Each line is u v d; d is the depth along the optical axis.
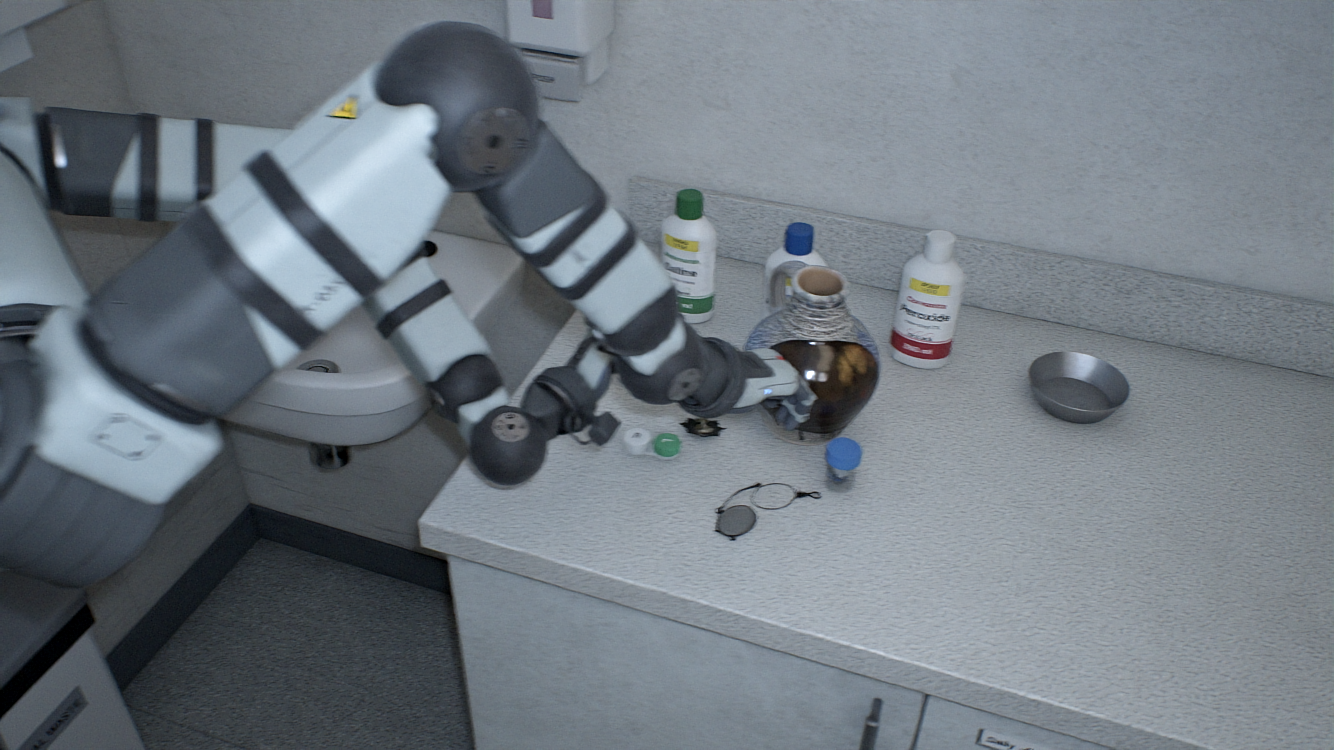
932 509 1.129
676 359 0.818
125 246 1.792
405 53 0.579
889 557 1.076
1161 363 1.330
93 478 0.565
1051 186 1.311
